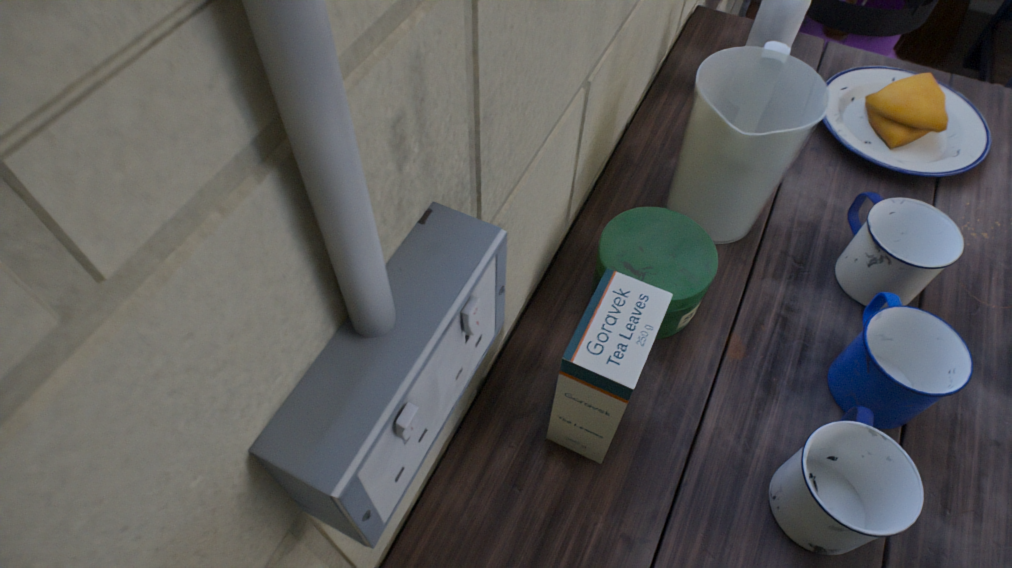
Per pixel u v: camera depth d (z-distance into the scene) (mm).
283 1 147
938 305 636
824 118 763
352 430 252
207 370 205
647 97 818
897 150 760
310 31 156
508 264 514
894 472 478
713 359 601
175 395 195
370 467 259
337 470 243
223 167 182
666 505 523
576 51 461
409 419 262
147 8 138
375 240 233
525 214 503
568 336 615
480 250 304
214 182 181
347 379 265
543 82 418
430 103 278
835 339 614
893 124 748
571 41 440
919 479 455
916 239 633
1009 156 759
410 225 309
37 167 129
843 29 964
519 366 596
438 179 318
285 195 208
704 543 506
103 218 148
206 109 164
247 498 262
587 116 574
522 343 610
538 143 462
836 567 496
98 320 161
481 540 507
